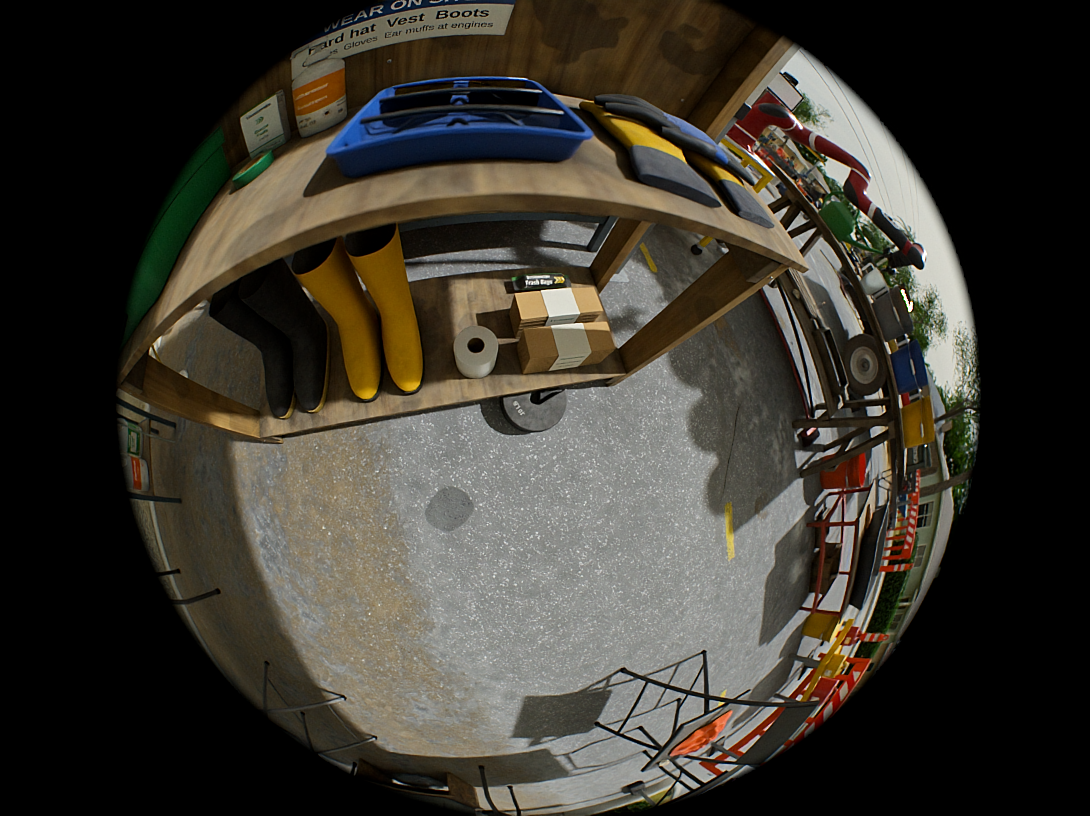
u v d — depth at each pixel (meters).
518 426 0.830
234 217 0.090
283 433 0.563
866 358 1.481
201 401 0.271
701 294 0.519
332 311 0.488
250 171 0.087
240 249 0.091
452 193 0.139
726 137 0.636
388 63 0.129
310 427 0.595
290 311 0.432
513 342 0.808
